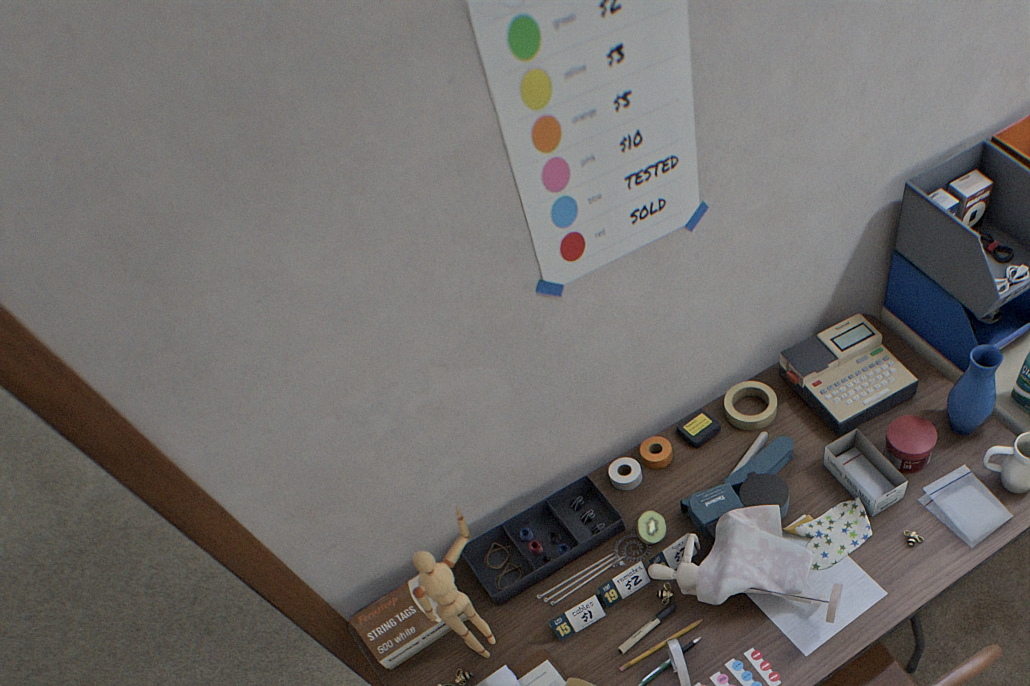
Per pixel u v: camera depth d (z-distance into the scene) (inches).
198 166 29.16
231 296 33.14
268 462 39.95
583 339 47.12
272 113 29.40
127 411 33.89
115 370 32.43
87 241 28.72
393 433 43.47
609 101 37.22
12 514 89.66
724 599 48.45
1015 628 83.31
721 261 49.55
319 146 31.14
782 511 53.25
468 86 32.95
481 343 42.77
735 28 38.58
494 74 33.19
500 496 52.66
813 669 49.29
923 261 56.17
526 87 34.39
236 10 26.67
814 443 56.82
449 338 41.28
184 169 28.96
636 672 49.24
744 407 58.25
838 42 42.97
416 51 30.85
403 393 41.98
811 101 44.76
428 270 37.79
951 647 82.36
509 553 52.82
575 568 52.45
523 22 32.43
